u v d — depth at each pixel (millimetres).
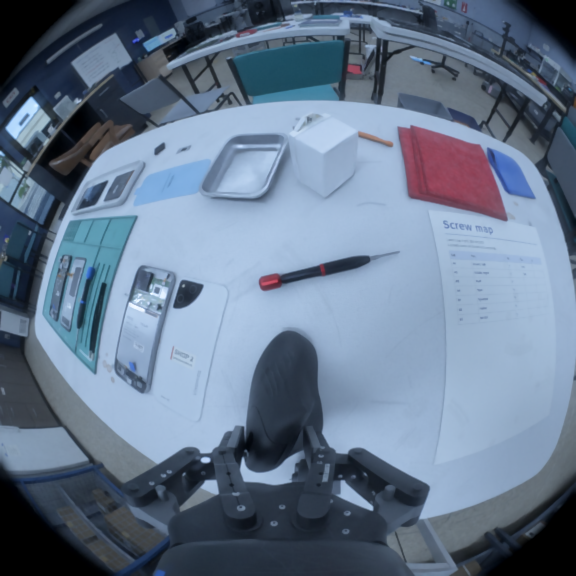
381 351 176
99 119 1154
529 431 105
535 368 131
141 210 276
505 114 1258
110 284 238
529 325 149
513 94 1146
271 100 782
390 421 155
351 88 1466
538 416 107
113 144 1053
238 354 192
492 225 192
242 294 210
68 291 257
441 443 136
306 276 196
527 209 190
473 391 146
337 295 197
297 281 206
